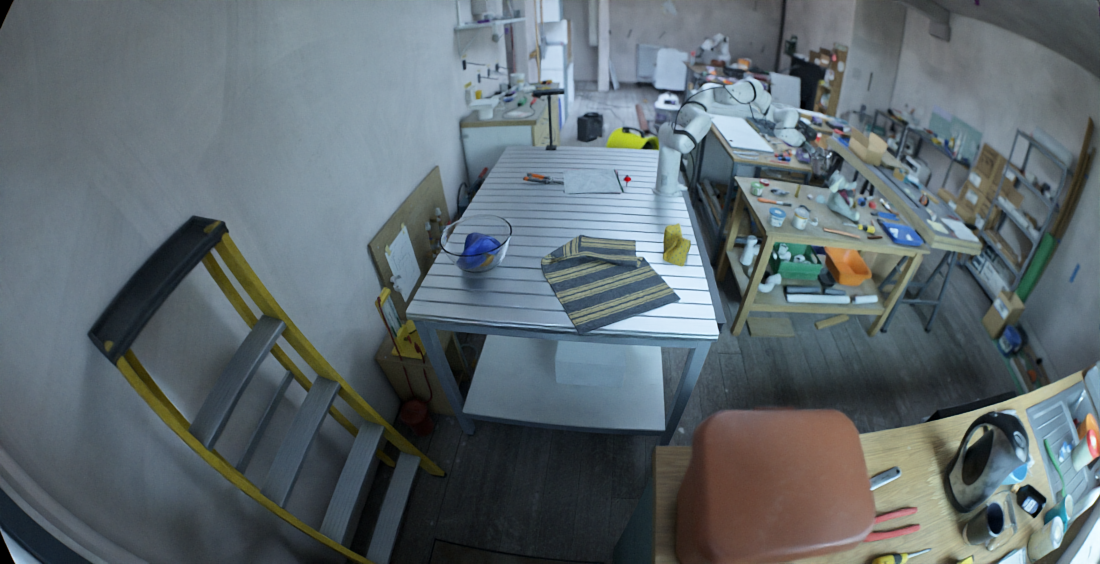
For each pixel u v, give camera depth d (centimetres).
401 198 164.0
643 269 120.2
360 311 136.8
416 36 152.6
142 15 27.5
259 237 82.8
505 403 148.8
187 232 56.6
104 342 31.4
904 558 35.4
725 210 221.1
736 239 233.7
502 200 159.3
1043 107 101.1
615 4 619.5
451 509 133.9
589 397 150.0
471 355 197.7
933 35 234.6
